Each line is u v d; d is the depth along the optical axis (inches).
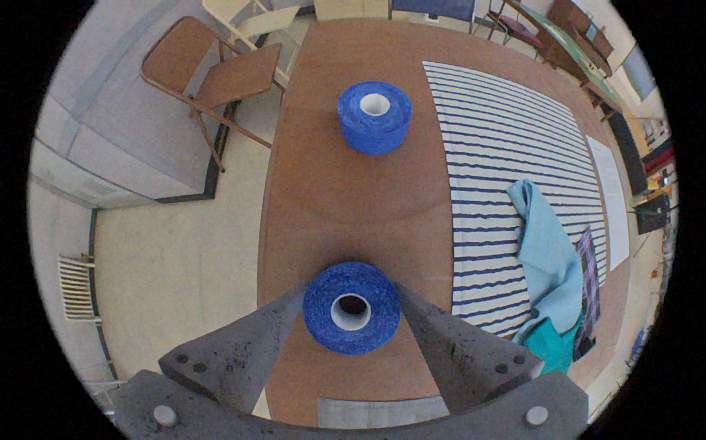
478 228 6.89
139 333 28.65
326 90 9.10
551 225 6.03
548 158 7.53
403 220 7.21
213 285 33.61
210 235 36.53
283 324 3.57
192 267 34.73
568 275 5.11
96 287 31.84
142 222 38.62
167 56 13.19
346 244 7.09
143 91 15.90
